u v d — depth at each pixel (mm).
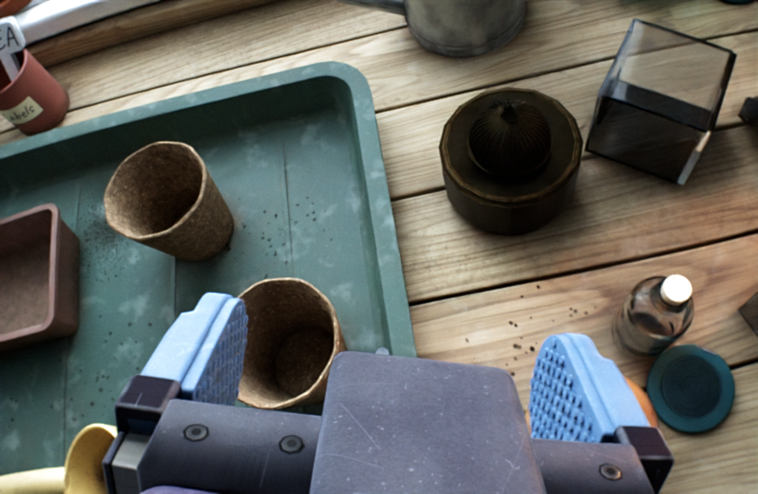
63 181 544
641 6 520
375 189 433
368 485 72
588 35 516
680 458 357
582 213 443
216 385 148
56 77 618
